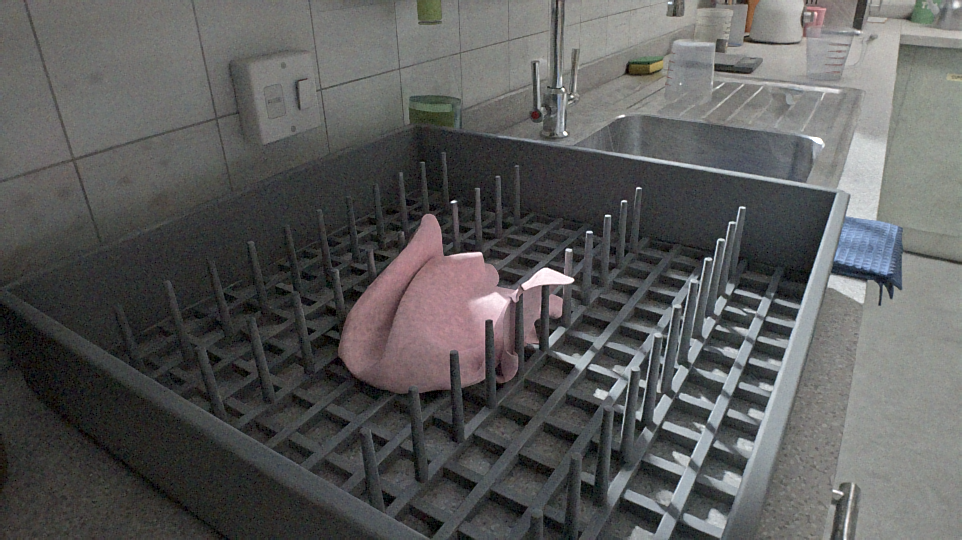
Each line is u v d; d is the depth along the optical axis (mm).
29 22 468
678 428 413
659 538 334
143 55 553
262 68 627
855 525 590
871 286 2350
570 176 696
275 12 663
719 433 421
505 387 454
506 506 370
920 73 2274
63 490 386
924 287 2331
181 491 351
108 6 516
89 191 541
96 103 528
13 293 435
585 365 475
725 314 545
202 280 573
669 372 435
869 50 1875
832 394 453
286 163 727
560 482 373
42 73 486
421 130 786
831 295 579
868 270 598
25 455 414
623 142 1204
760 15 1975
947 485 1474
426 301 504
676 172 627
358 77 793
